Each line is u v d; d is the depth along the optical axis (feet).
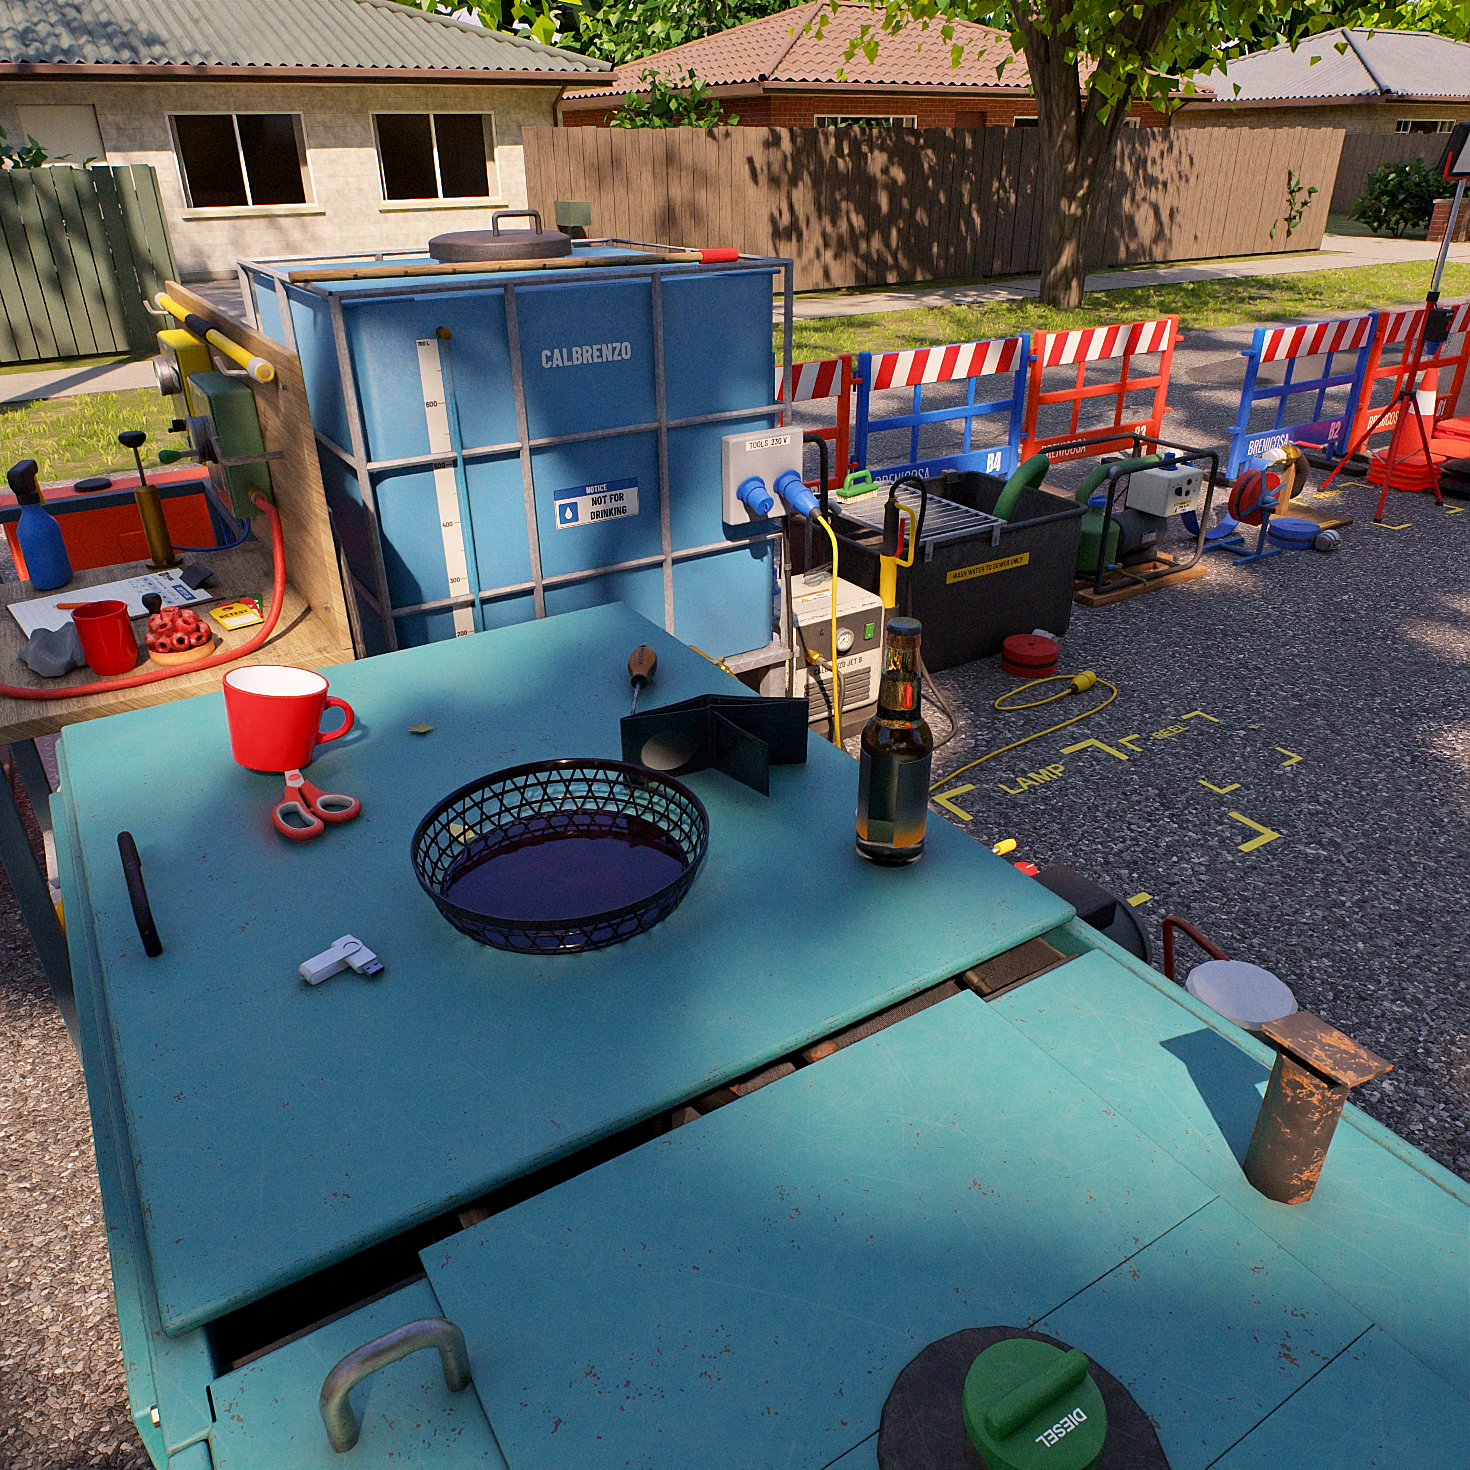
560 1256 2.107
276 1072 2.484
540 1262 2.095
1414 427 17.896
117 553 9.633
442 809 3.214
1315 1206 2.193
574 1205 2.209
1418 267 49.898
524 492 7.536
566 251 8.110
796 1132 2.367
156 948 2.843
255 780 3.645
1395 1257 2.089
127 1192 2.258
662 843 3.275
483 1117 2.362
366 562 7.648
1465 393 20.882
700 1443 1.796
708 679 4.296
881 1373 1.896
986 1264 2.080
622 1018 2.628
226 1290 2.005
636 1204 2.209
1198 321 34.915
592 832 3.332
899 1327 1.971
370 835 3.344
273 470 6.287
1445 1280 2.044
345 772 3.686
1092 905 4.579
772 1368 1.907
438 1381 1.902
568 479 7.720
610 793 3.440
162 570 7.037
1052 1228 2.147
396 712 4.075
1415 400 16.578
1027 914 2.963
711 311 7.787
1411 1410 1.824
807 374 14.876
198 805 3.509
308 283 6.822
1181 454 14.862
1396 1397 1.843
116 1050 2.556
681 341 7.757
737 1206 2.202
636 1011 2.649
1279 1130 2.143
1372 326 18.413
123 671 5.628
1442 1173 2.258
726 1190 2.237
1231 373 27.453
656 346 7.609
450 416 7.112
